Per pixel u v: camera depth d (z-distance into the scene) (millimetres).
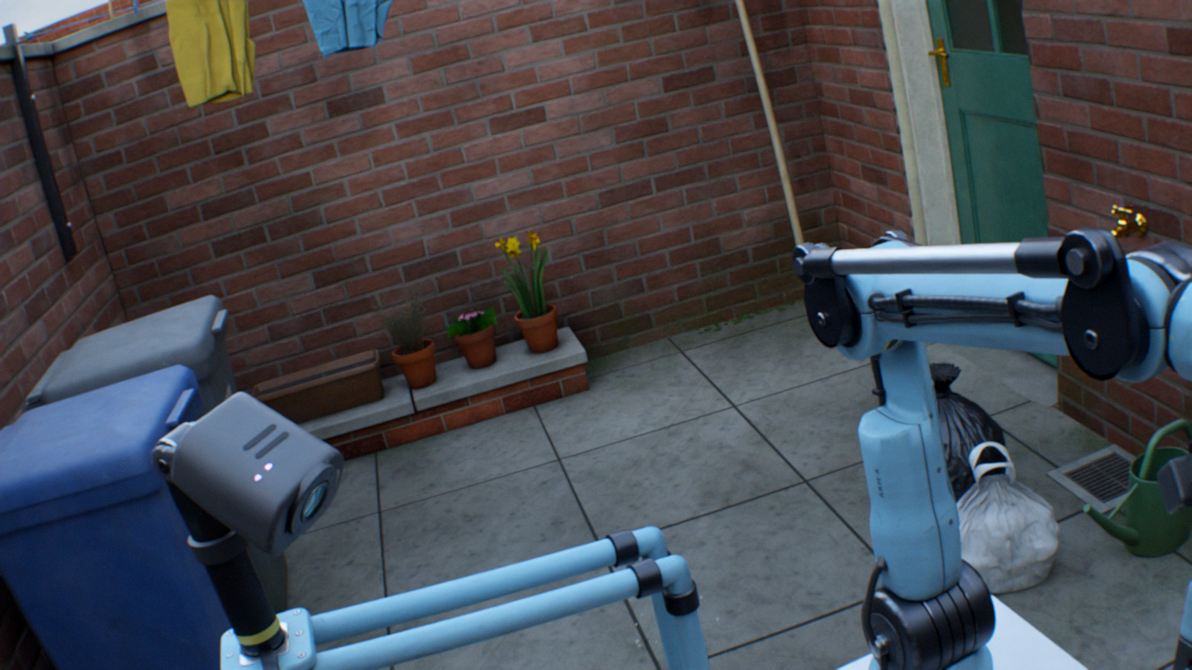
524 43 3687
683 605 654
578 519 2967
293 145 3613
